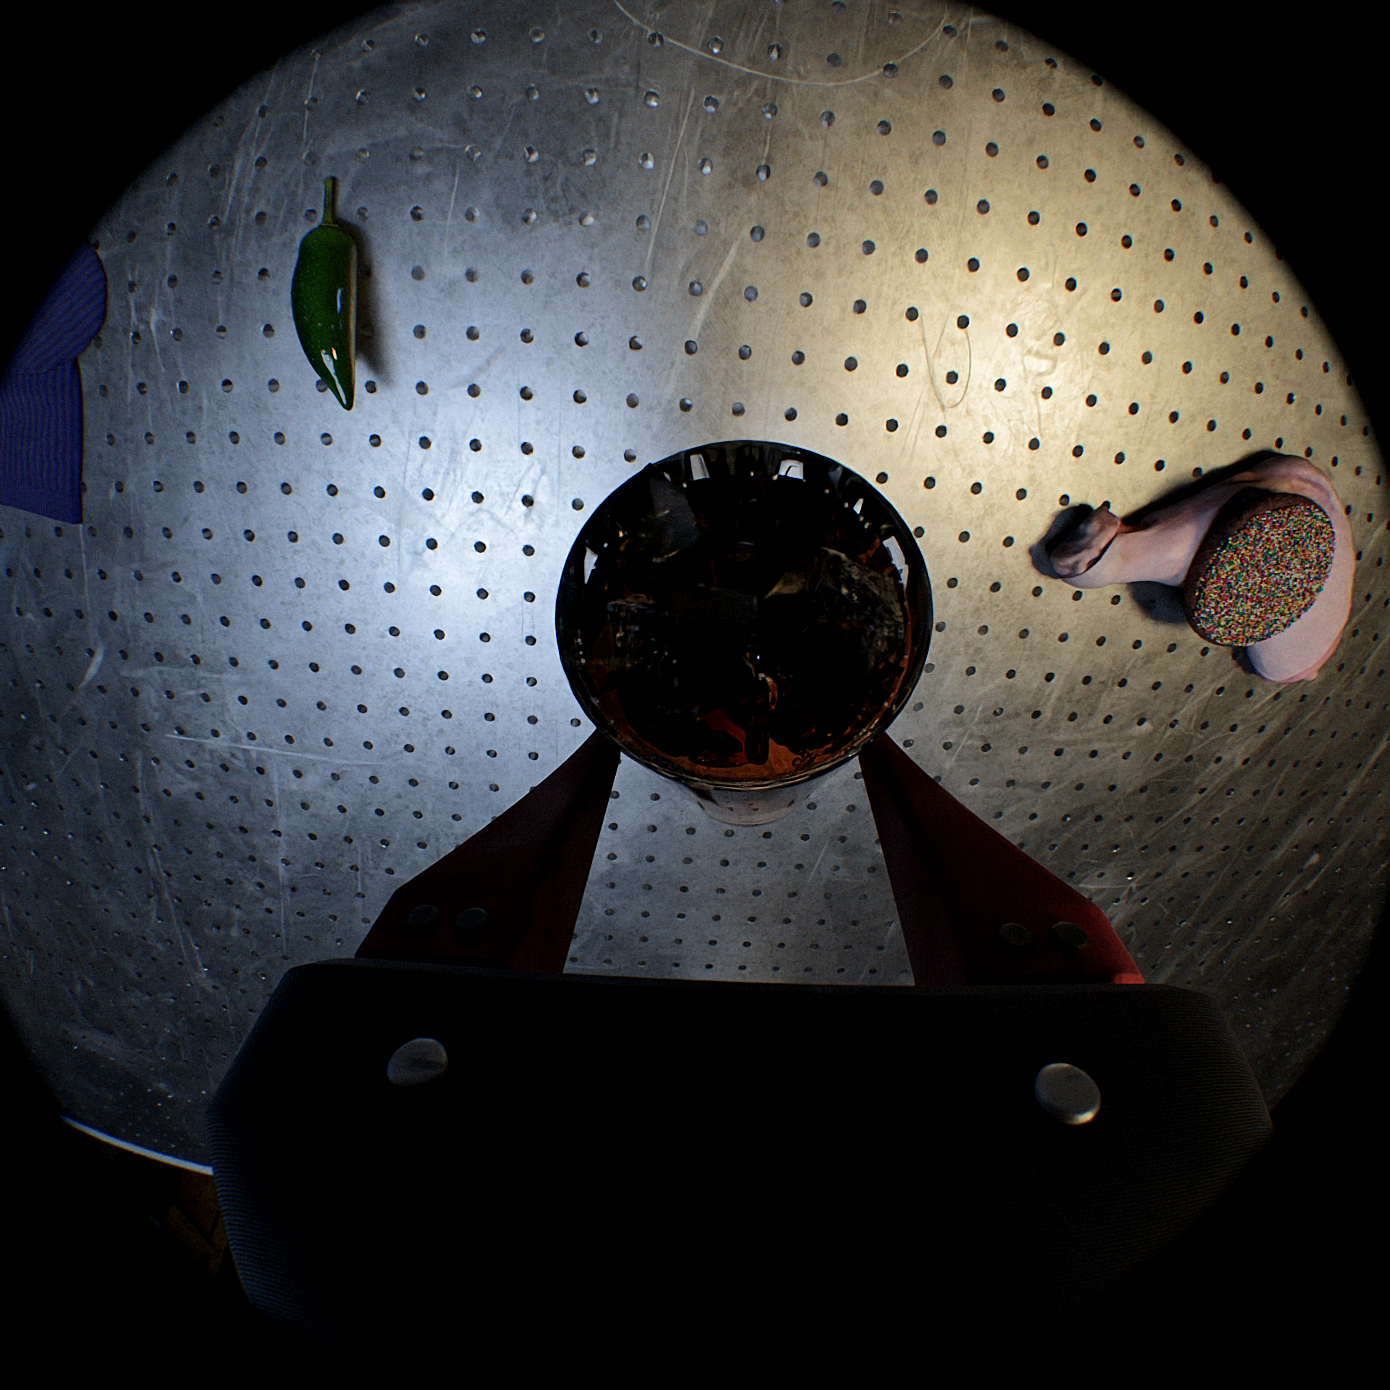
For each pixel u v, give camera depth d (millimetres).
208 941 462
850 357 294
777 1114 53
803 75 237
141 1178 1460
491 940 82
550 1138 52
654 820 410
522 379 293
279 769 390
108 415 291
